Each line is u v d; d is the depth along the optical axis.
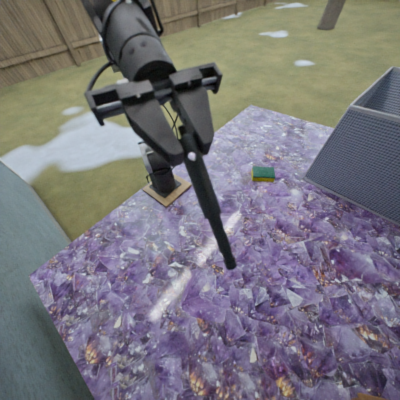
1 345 0.375
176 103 0.198
